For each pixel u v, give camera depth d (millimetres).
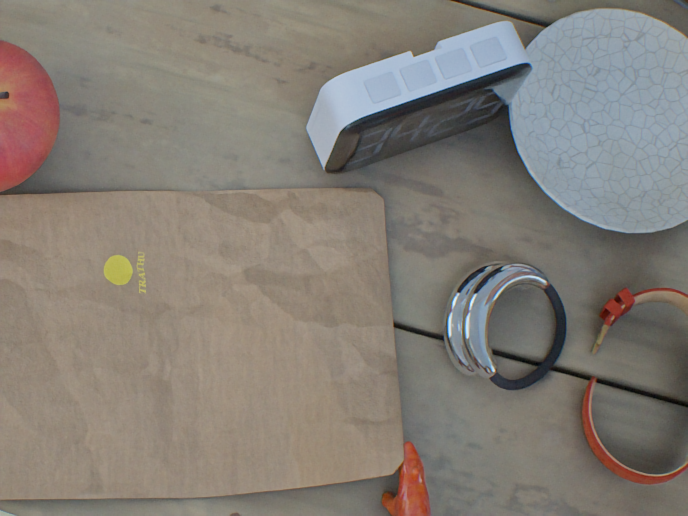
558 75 736
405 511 664
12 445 679
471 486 693
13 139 669
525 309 714
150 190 724
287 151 730
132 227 711
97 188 724
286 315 701
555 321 712
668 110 735
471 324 682
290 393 690
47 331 689
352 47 744
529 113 724
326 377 689
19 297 690
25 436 680
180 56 741
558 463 696
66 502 688
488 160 731
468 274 700
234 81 738
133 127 731
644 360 709
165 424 692
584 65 739
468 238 721
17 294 690
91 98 734
